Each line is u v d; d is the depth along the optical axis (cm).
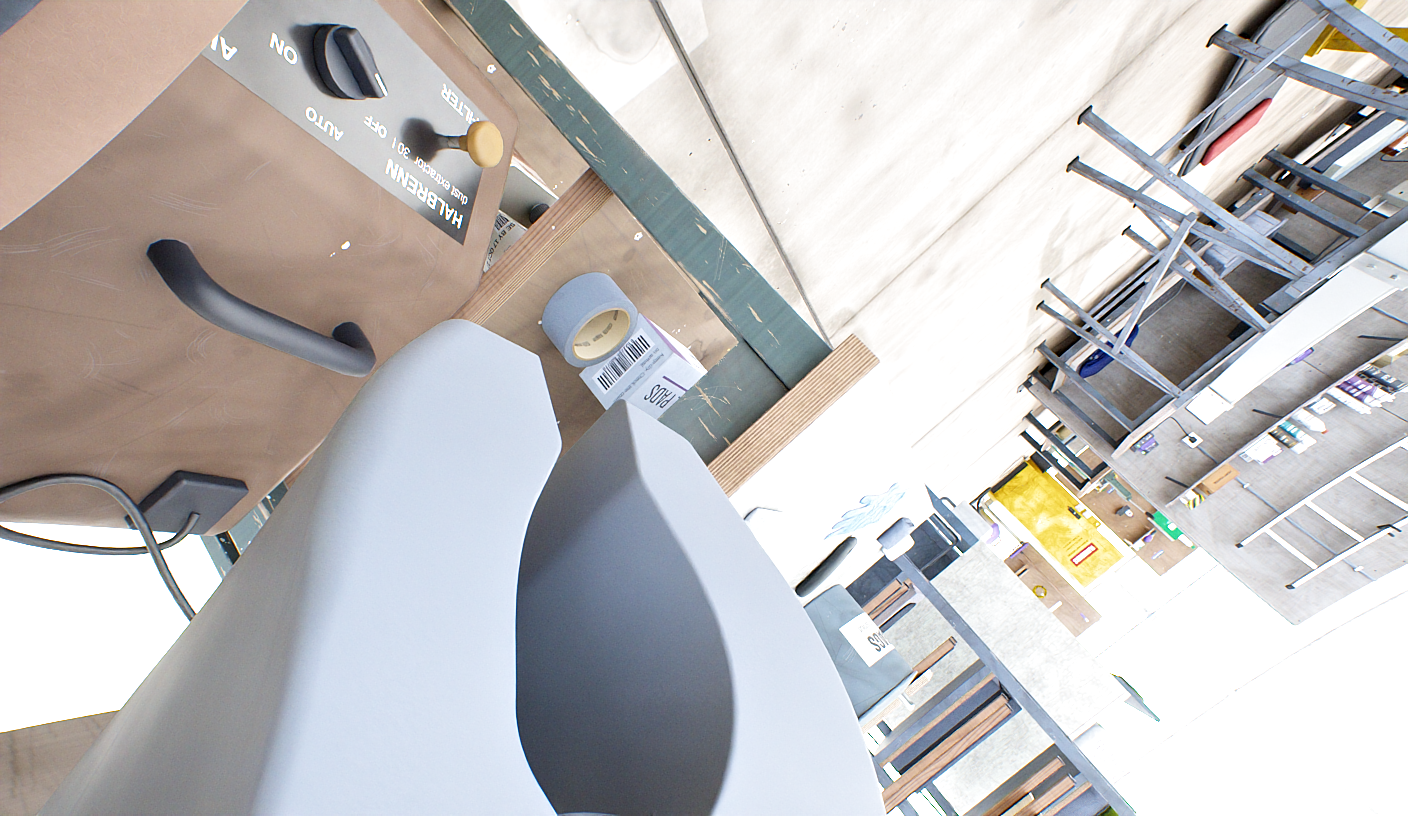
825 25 164.0
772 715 8.7
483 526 7.6
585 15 126.9
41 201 45.5
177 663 8.8
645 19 134.6
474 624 6.7
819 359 67.0
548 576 11.7
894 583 180.8
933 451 594.3
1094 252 442.4
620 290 91.8
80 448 57.8
